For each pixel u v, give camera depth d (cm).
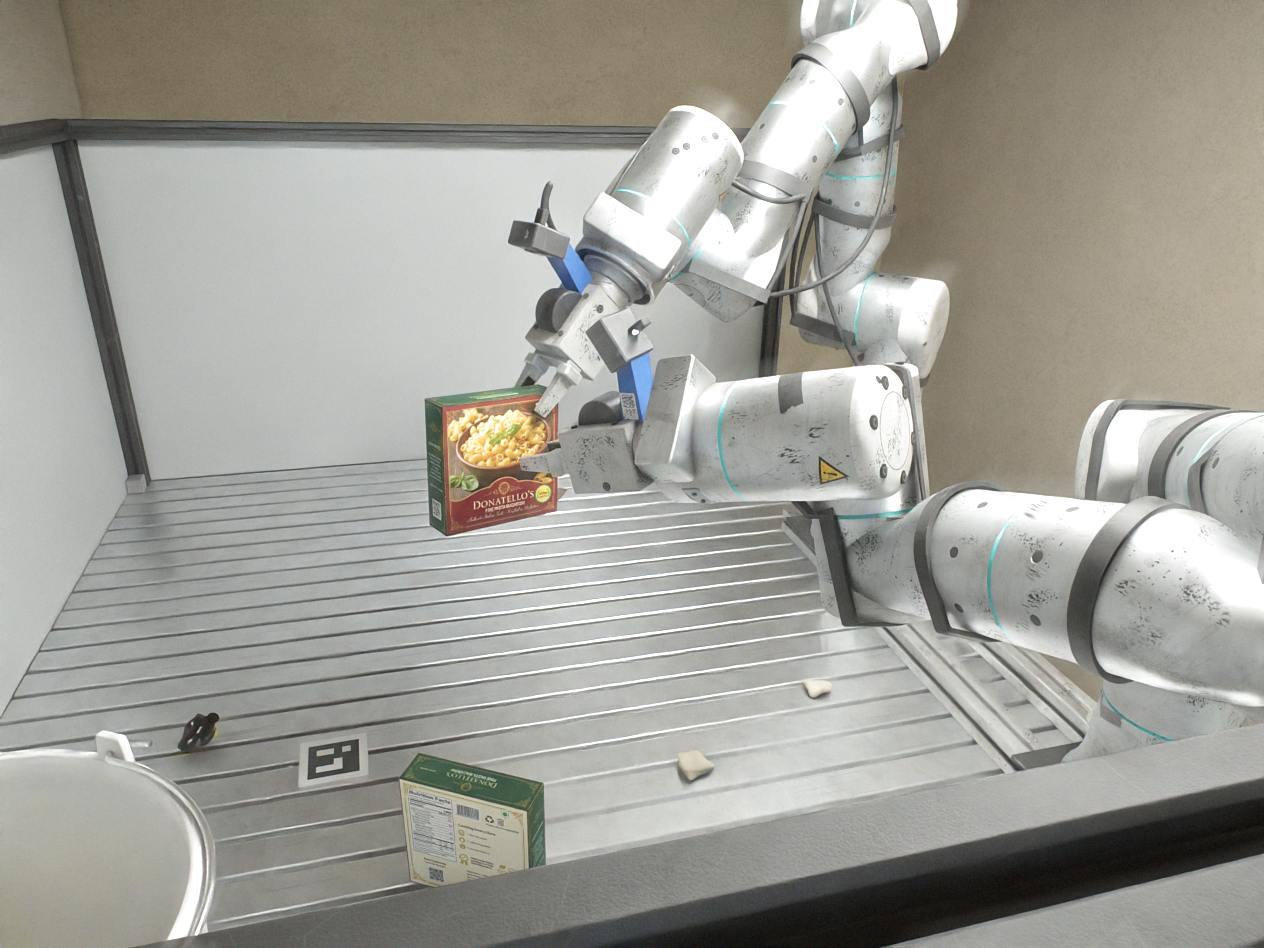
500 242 172.1
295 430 176.0
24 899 66.1
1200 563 48.5
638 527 159.2
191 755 103.6
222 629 127.7
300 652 122.5
